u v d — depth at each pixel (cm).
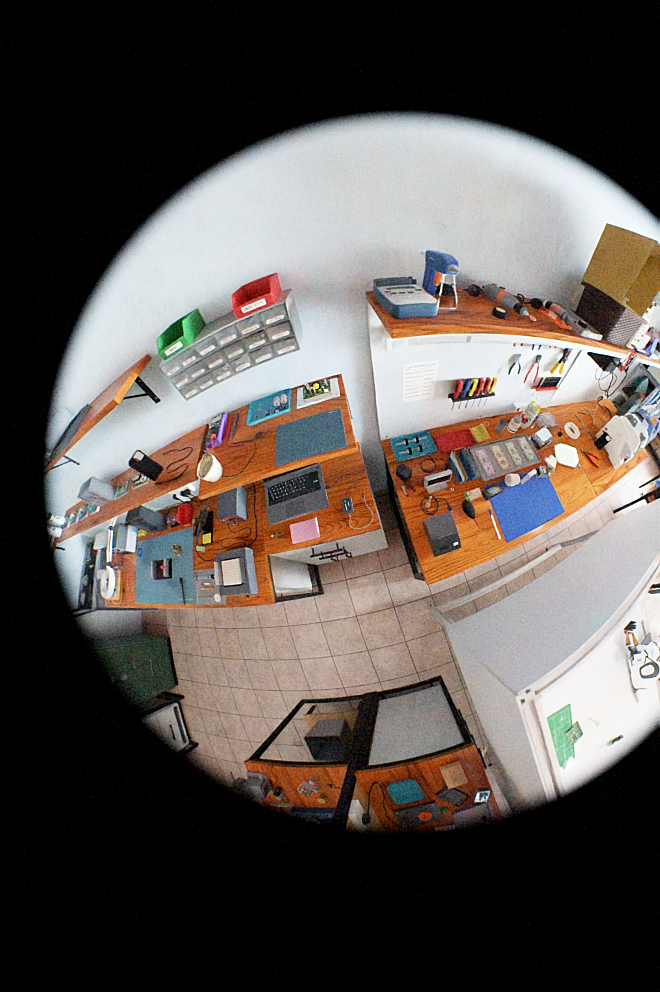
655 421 94.9
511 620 53.5
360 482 100.8
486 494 97.8
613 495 183.0
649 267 22.3
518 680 23.6
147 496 47.4
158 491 48.8
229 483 51.7
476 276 48.3
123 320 17.7
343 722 79.0
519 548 161.9
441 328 37.0
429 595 146.9
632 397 112.9
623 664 50.8
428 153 14.3
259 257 27.8
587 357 90.2
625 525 66.9
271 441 58.3
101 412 19.1
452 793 25.8
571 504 98.6
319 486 97.6
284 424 60.7
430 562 87.3
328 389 65.5
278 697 96.3
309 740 61.2
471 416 118.7
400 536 167.8
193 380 36.8
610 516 171.2
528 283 50.7
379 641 129.5
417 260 41.7
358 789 26.9
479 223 31.6
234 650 110.6
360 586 149.1
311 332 53.8
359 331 59.4
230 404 62.4
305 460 55.4
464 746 40.8
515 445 115.0
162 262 15.1
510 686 23.0
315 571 149.9
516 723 19.4
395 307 34.2
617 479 106.3
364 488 99.5
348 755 43.6
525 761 14.8
